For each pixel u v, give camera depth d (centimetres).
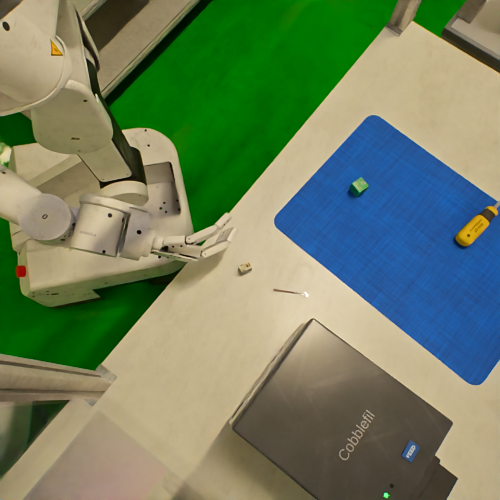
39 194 82.5
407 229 105.3
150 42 209.7
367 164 109.2
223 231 98.0
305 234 104.0
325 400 77.1
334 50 235.9
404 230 105.2
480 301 101.6
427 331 99.4
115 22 211.0
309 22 239.6
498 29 134.9
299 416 76.3
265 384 77.4
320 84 230.6
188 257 96.5
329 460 74.8
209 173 215.8
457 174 109.3
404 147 110.7
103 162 134.2
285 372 78.0
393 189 107.7
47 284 161.8
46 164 172.8
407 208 106.6
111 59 206.1
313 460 74.7
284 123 224.2
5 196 81.5
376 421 76.6
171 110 223.5
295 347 79.1
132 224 86.6
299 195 106.4
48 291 166.6
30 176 168.8
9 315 195.3
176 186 172.7
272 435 75.4
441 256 103.9
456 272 103.1
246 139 221.2
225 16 238.5
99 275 163.6
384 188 107.7
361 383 78.1
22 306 196.4
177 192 189.3
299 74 231.6
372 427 76.3
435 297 101.4
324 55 235.0
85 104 100.1
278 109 226.1
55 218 82.7
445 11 244.2
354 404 77.1
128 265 164.1
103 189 147.7
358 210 106.0
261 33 236.8
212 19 237.7
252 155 219.1
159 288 200.6
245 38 235.7
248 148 220.0
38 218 82.1
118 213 85.8
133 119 221.4
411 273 102.6
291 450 74.9
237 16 238.8
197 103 225.1
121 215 86.5
